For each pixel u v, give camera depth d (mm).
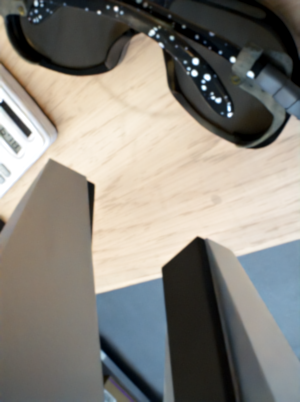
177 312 71
